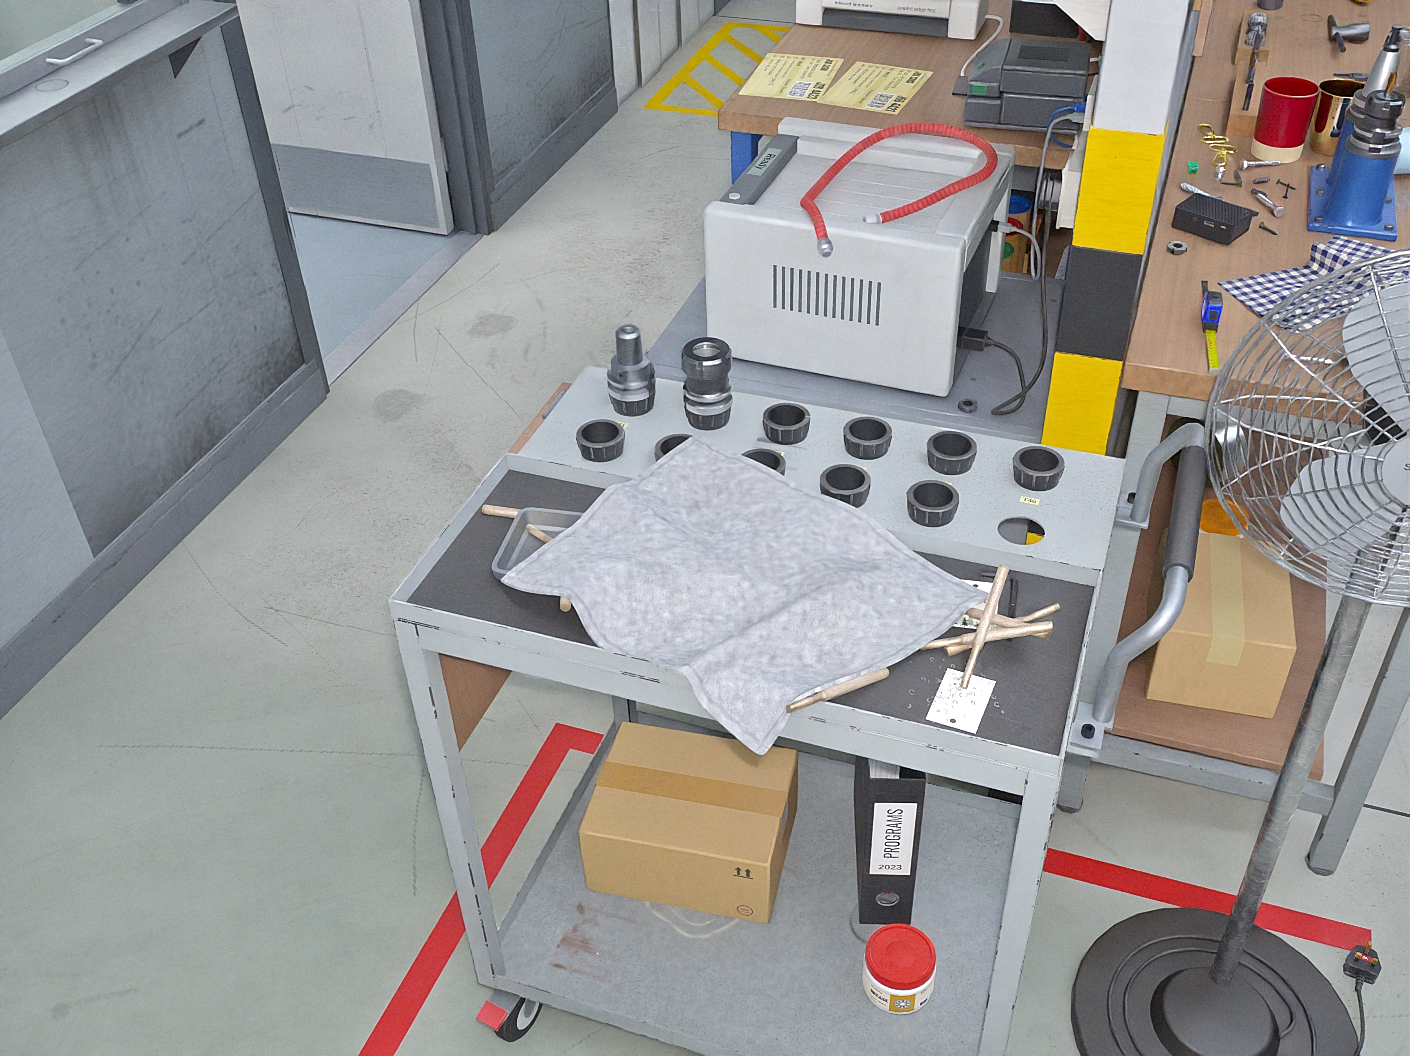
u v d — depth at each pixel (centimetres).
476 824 232.7
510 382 339.7
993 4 279.0
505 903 220.1
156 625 273.9
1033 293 225.5
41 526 256.9
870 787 180.1
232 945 215.4
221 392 299.5
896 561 151.9
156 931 217.8
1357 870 220.5
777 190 209.7
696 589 146.7
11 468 247.3
